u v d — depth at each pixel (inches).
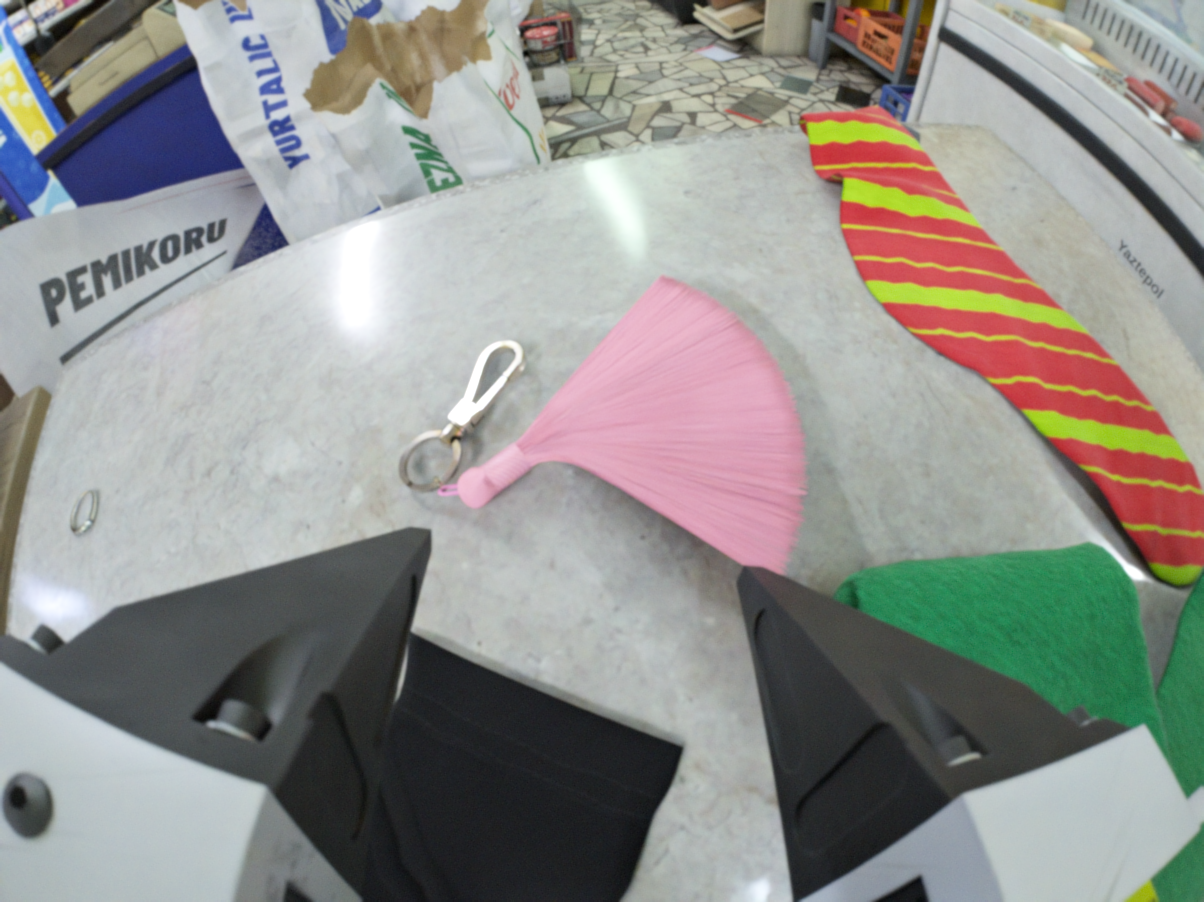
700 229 7.61
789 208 7.78
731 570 5.21
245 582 2.31
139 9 21.43
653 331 6.06
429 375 6.66
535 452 5.57
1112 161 29.27
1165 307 29.53
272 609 2.15
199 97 28.81
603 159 8.81
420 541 3.40
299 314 7.53
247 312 7.75
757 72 74.96
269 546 5.68
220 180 29.25
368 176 18.77
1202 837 2.04
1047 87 33.03
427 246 7.94
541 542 5.51
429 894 3.52
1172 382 5.75
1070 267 7.02
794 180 8.15
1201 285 24.58
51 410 7.54
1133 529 4.60
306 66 20.49
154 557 5.70
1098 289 6.76
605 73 76.70
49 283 19.36
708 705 4.61
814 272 7.06
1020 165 8.60
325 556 2.86
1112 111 26.91
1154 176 25.61
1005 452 5.52
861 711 2.19
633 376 5.76
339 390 6.70
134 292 25.01
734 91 71.11
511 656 4.97
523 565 5.40
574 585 5.27
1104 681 3.22
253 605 2.13
